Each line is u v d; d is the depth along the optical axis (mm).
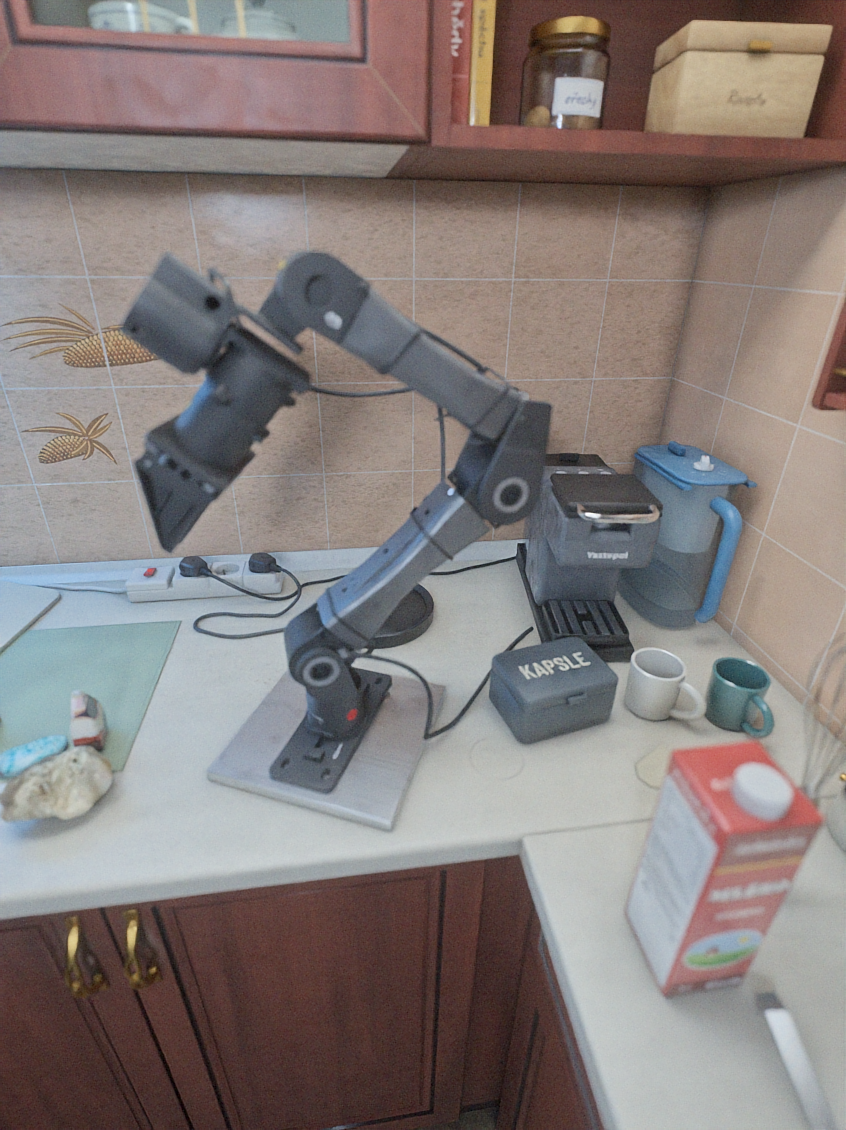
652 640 868
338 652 599
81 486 945
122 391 886
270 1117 857
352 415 952
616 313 934
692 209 878
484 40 603
